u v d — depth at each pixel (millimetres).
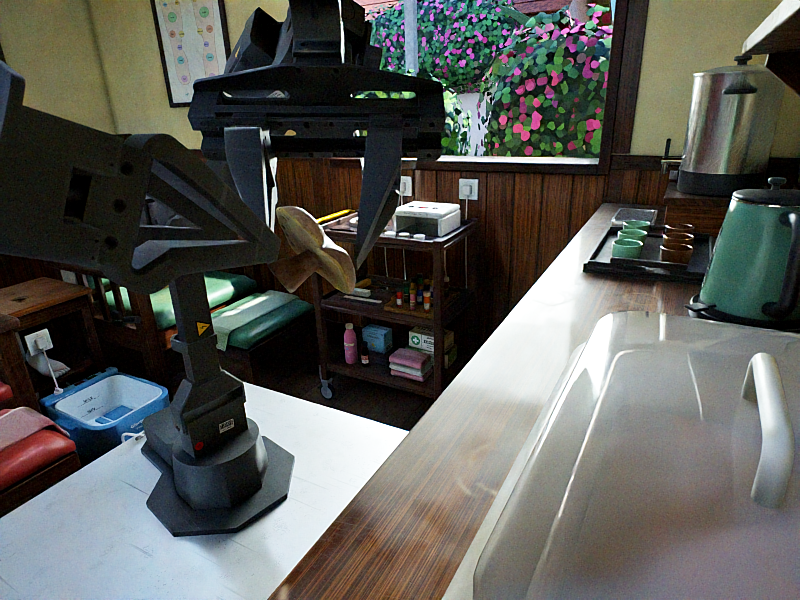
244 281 2576
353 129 331
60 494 771
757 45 836
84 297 2139
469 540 465
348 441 866
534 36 3016
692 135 1384
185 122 2792
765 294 794
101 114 3006
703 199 1353
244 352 2050
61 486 787
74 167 126
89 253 131
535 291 1050
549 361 772
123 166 163
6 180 116
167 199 236
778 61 1031
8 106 113
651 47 1656
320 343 2165
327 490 758
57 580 629
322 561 449
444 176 2153
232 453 718
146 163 163
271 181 315
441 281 1776
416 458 574
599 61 2823
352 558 451
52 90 2759
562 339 840
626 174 1813
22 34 2601
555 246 2024
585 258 1248
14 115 114
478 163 2045
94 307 2402
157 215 543
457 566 440
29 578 633
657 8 1615
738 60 1318
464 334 2369
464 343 2386
